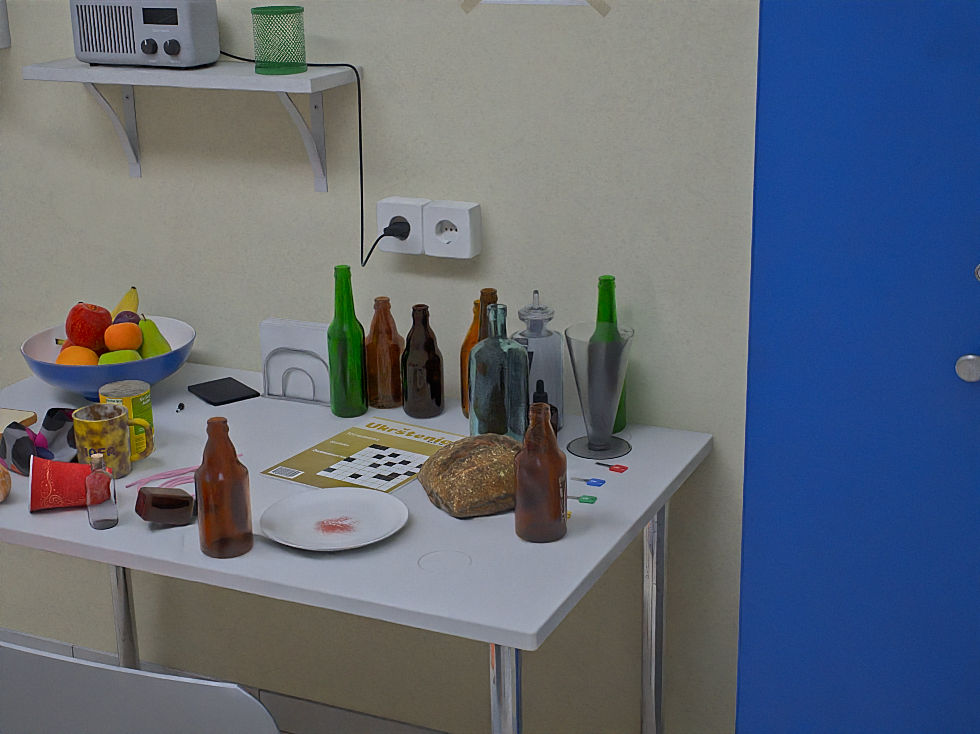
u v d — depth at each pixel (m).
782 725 1.884
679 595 2.481
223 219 2.649
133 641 2.918
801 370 1.739
